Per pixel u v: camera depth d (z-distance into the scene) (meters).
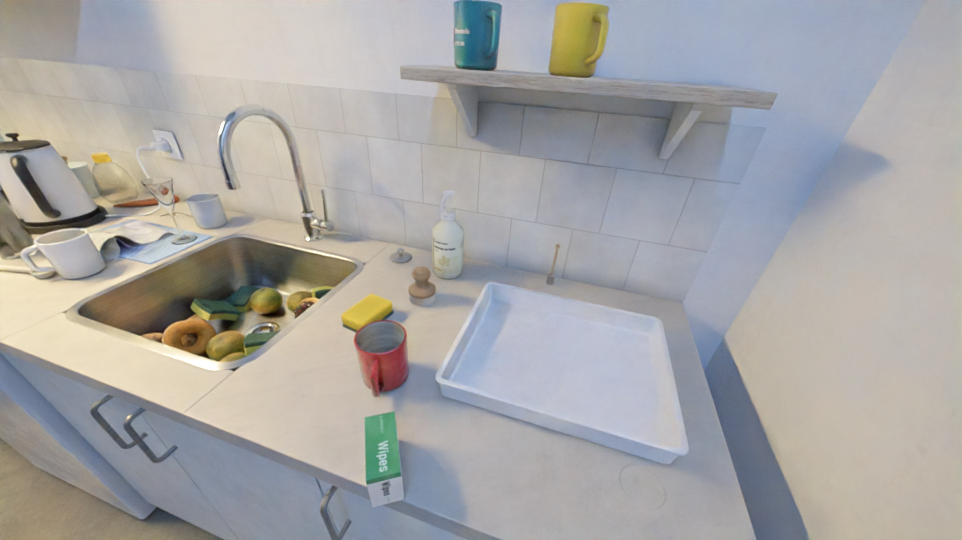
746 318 0.767
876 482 0.413
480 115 0.751
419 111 0.787
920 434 0.379
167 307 0.866
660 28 0.593
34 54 1.068
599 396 0.578
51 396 0.804
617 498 0.447
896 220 0.462
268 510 0.734
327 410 0.534
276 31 0.800
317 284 0.997
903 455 0.391
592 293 0.844
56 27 0.989
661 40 0.601
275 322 0.940
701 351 0.886
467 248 0.937
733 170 0.661
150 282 0.822
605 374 0.620
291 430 0.503
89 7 0.921
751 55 0.576
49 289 0.747
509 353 0.652
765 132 0.621
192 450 0.681
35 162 0.893
